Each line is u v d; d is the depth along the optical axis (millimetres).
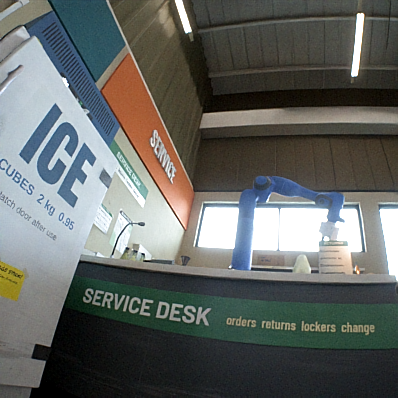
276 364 917
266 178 1651
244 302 1086
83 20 1953
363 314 925
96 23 2119
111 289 1268
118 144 2645
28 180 847
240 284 1139
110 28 2324
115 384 1000
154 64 3385
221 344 1013
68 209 1042
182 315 1117
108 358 1075
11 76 688
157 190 3498
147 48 3182
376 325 886
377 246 3466
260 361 939
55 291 954
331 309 975
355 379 804
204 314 1097
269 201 4363
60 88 966
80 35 1947
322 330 939
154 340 1083
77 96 1200
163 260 1394
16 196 799
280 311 1027
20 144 807
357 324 912
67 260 1029
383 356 817
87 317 1213
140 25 3020
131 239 2895
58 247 984
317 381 841
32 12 1481
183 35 4375
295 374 877
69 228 1046
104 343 1119
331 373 843
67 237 1034
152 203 3367
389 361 799
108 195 2504
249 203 1631
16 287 781
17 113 784
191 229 4434
